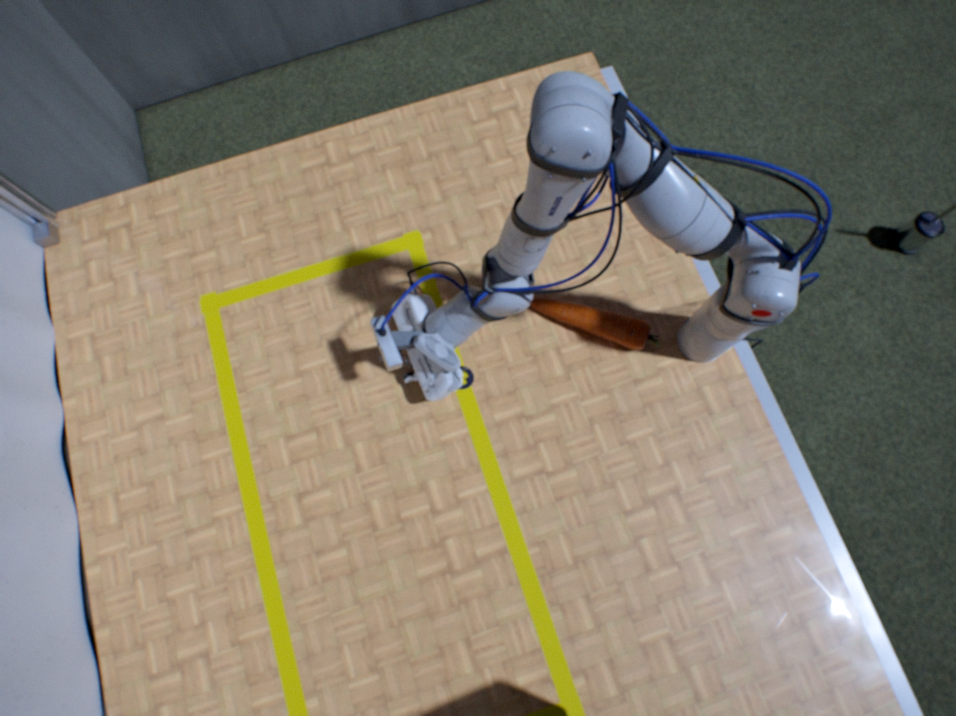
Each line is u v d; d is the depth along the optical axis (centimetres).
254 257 121.3
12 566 90.0
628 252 119.7
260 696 98.4
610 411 110.6
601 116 60.8
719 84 225.0
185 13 198.7
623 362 113.2
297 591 103.0
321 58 232.7
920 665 167.3
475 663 99.1
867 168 213.4
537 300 114.5
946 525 177.9
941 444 184.9
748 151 216.4
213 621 101.9
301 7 212.4
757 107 221.7
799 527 104.0
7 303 107.3
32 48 164.1
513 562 103.5
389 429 110.7
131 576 104.2
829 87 223.6
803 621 99.7
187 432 111.4
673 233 73.2
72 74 184.3
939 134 216.8
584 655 99.1
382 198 124.5
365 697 98.0
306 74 230.7
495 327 115.8
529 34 233.6
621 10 236.1
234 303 118.5
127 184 198.4
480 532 105.1
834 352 194.2
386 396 112.4
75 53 191.6
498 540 104.6
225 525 106.4
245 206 124.7
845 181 212.0
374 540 105.1
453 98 131.2
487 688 98.0
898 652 168.4
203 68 221.4
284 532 105.8
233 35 213.1
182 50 211.3
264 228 123.1
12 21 157.8
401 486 107.7
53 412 110.2
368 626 101.1
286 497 107.6
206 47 213.7
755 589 101.3
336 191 125.2
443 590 102.5
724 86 224.7
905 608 171.7
